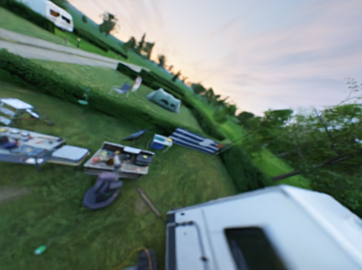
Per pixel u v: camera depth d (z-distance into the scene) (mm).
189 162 4292
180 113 10197
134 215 1969
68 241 1386
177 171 3515
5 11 7578
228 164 5445
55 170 1900
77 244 1403
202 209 1463
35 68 2664
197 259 1182
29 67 2613
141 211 2077
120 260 1474
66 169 1996
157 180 2837
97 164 1773
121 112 3736
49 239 1322
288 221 827
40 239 1296
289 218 831
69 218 1540
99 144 2803
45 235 1335
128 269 1449
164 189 2729
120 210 1922
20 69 2595
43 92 3053
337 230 702
